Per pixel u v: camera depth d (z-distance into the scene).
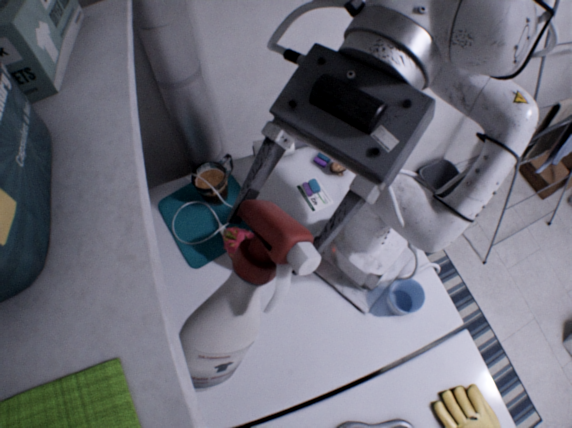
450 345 0.616
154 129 0.834
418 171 1.645
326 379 0.592
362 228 0.553
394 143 0.212
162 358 0.146
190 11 0.612
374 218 0.523
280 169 0.841
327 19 0.753
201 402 0.568
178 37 0.551
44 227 0.172
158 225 0.763
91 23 0.324
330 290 0.683
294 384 0.588
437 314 0.650
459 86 0.401
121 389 0.136
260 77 0.834
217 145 0.848
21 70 0.220
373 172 0.217
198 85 0.670
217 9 0.632
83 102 0.244
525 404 1.217
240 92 0.850
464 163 1.761
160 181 1.006
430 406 0.556
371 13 0.206
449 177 1.624
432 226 0.432
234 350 0.278
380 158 0.215
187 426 0.130
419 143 1.419
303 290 0.683
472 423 0.519
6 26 0.192
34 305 0.156
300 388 0.584
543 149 1.285
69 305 0.158
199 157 0.835
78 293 0.162
